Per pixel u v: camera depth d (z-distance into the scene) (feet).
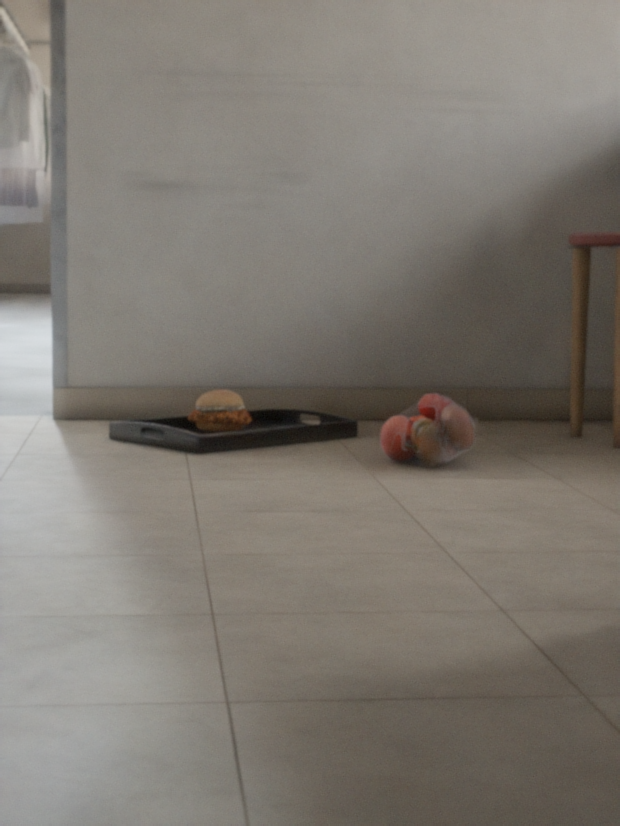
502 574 6.299
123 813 3.593
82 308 11.645
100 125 11.513
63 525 7.276
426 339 11.948
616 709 4.459
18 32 36.274
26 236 41.895
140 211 11.613
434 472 9.162
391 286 11.875
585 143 11.914
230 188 11.665
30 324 25.607
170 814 3.591
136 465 9.298
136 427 10.288
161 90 11.533
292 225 11.744
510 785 3.814
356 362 11.910
